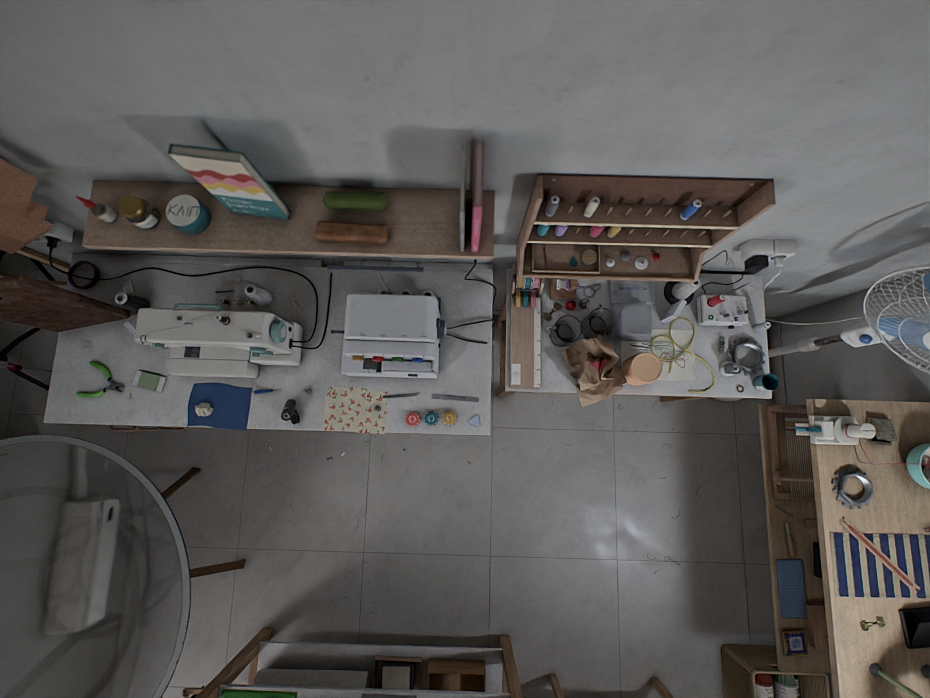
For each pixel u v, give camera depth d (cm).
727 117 82.7
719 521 218.4
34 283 122.7
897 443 147.8
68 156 101.4
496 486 221.0
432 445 224.2
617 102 79.7
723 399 225.5
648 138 89.3
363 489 220.9
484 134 89.5
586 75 73.7
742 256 139.0
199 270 161.5
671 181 103.4
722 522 218.3
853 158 94.0
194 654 209.2
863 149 90.9
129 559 144.0
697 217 113.6
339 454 223.5
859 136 86.9
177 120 87.9
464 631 210.7
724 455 223.3
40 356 231.4
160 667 139.0
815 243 136.8
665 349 156.8
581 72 73.1
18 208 110.8
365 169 103.2
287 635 210.5
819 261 151.1
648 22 63.7
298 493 220.6
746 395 154.3
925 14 61.4
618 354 156.6
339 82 76.8
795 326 216.0
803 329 210.8
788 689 192.7
